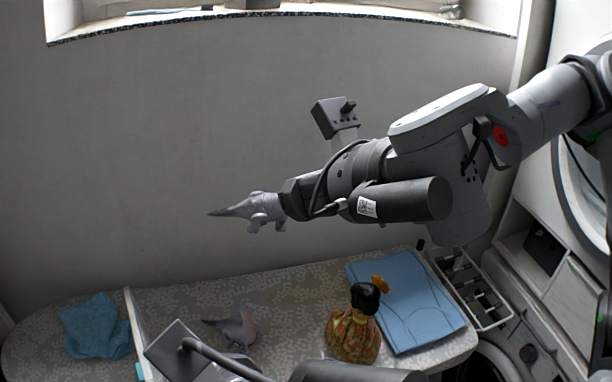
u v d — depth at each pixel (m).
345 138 0.405
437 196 0.261
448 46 0.696
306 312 0.745
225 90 0.622
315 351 0.661
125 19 0.579
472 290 0.996
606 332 0.257
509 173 0.826
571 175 0.585
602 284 0.542
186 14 0.552
